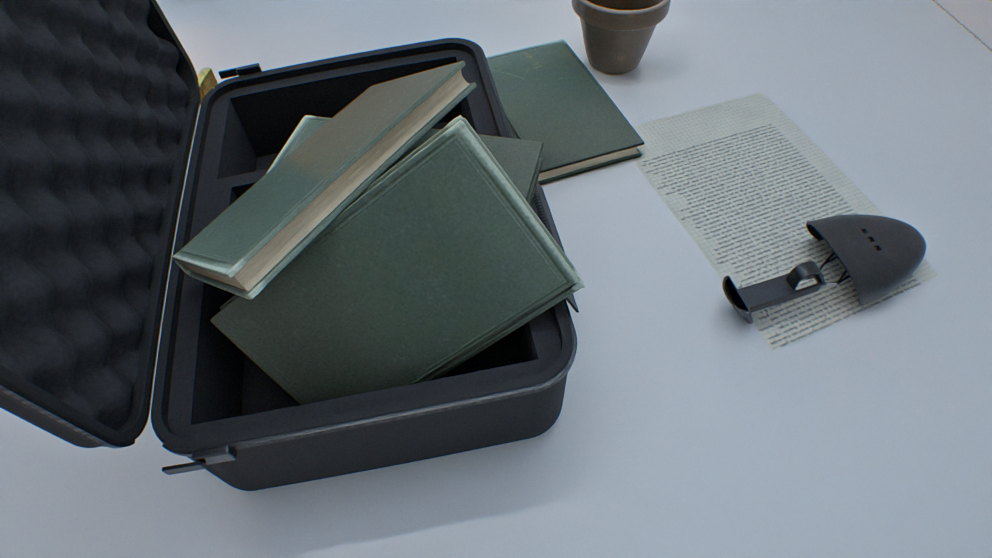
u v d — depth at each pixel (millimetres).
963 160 589
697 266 521
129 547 399
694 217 553
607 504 408
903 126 622
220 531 405
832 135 614
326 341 371
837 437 425
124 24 411
